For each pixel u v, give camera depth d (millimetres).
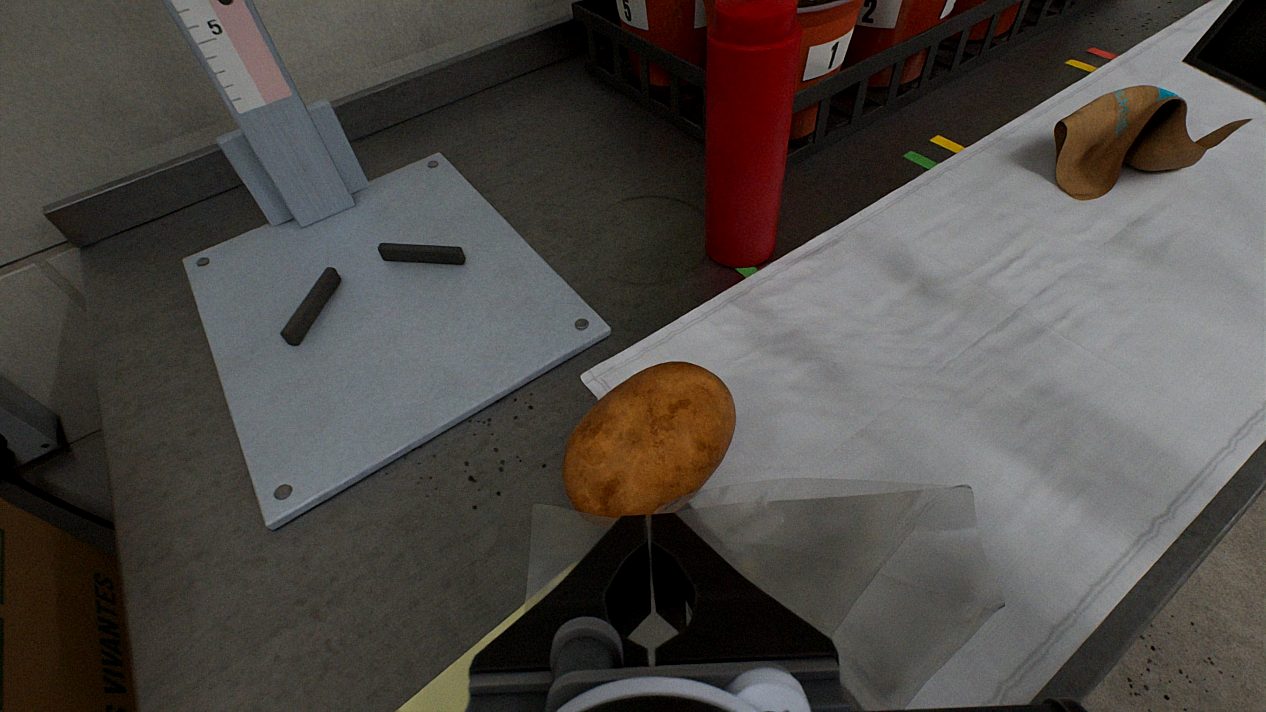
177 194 567
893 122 569
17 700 426
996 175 503
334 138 515
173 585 334
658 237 490
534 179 558
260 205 513
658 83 641
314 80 606
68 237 538
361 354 423
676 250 478
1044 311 406
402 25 623
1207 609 1047
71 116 517
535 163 575
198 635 315
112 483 381
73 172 540
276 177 488
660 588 194
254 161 490
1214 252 427
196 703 294
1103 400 358
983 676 273
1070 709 125
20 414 591
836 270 448
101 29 496
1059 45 636
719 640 144
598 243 492
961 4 626
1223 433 338
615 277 464
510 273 465
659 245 484
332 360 422
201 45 411
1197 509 313
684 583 176
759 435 363
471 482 360
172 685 301
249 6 414
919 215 479
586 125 612
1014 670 274
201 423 406
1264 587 1062
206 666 305
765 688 112
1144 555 300
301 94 607
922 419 360
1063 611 287
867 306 422
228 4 406
